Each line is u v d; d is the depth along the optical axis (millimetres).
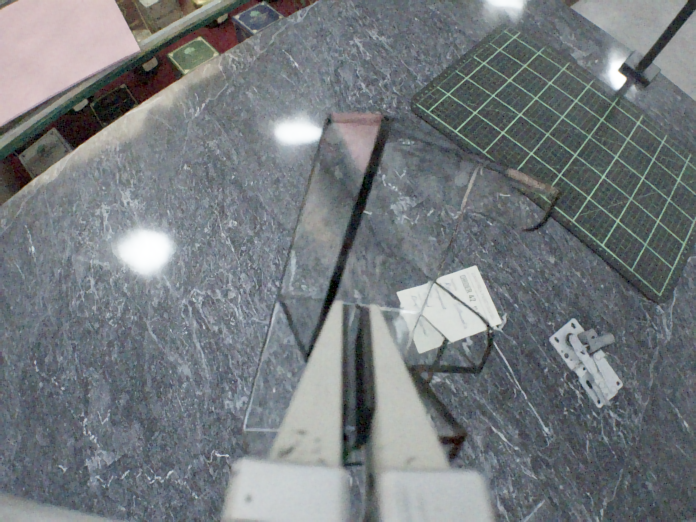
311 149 497
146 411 376
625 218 468
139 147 496
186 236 449
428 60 563
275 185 477
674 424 375
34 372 385
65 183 475
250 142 500
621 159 503
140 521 336
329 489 55
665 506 342
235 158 491
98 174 480
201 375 392
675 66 1852
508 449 369
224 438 370
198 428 372
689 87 1795
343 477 57
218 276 432
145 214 459
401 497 55
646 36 1935
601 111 535
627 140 517
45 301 416
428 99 530
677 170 501
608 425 377
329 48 568
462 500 55
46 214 458
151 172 482
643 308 426
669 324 418
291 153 495
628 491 350
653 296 429
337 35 580
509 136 510
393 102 530
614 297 430
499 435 374
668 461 360
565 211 469
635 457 363
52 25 612
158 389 385
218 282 429
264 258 441
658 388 390
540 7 629
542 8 628
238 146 498
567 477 358
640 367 400
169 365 394
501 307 425
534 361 403
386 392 76
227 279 431
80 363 391
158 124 511
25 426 363
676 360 402
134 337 404
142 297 421
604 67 577
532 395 389
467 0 625
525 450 369
